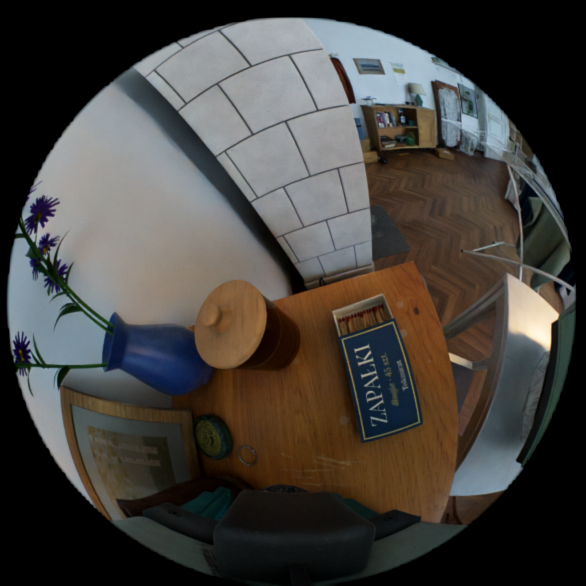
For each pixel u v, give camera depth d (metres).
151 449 0.138
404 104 0.890
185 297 0.396
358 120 1.269
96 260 0.174
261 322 0.129
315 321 0.211
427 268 0.991
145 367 0.141
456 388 0.497
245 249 0.776
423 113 0.803
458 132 0.834
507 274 0.148
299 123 0.347
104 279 0.192
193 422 0.218
